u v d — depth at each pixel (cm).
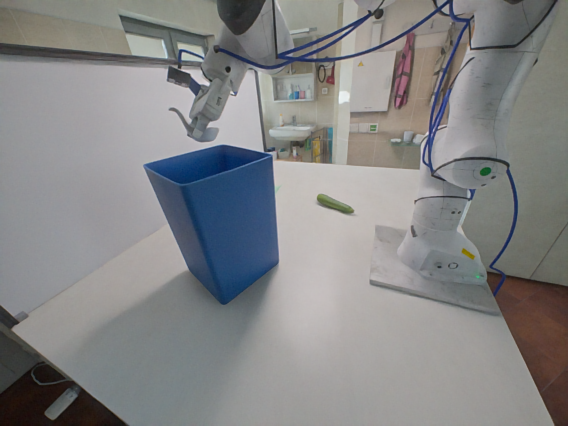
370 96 176.7
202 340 51.4
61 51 59.1
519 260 152.0
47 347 52.5
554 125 114.2
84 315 59.7
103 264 77.6
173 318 57.0
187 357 48.3
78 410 110.2
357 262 70.2
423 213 57.7
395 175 131.3
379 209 98.0
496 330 48.9
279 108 321.0
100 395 43.2
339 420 37.6
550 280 150.8
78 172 67.6
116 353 50.1
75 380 45.8
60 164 63.5
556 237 137.5
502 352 45.0
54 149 61.9
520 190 132.8
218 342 50.7
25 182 57.6
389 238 77.1
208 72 46.4
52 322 58.4
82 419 106.9
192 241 51.3
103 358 49.3
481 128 41.9
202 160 66.5
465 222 153.2
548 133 116.4
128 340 52.6
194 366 46.6
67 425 105.3
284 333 51.5
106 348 51.3
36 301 62.8
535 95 111.6
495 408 37.6
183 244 59.9
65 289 73.9
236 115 135.1
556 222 133.8
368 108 181.2
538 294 149.3
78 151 66.9
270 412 39.1
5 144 53.7
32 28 138.6
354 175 135.7
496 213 143.4
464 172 42.6
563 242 137.4
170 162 59.9
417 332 49.7
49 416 76.5
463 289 56.9
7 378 116.7
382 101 175.3
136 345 51.4
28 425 106.3
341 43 184.6
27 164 57.5
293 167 157.0
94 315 59.4
